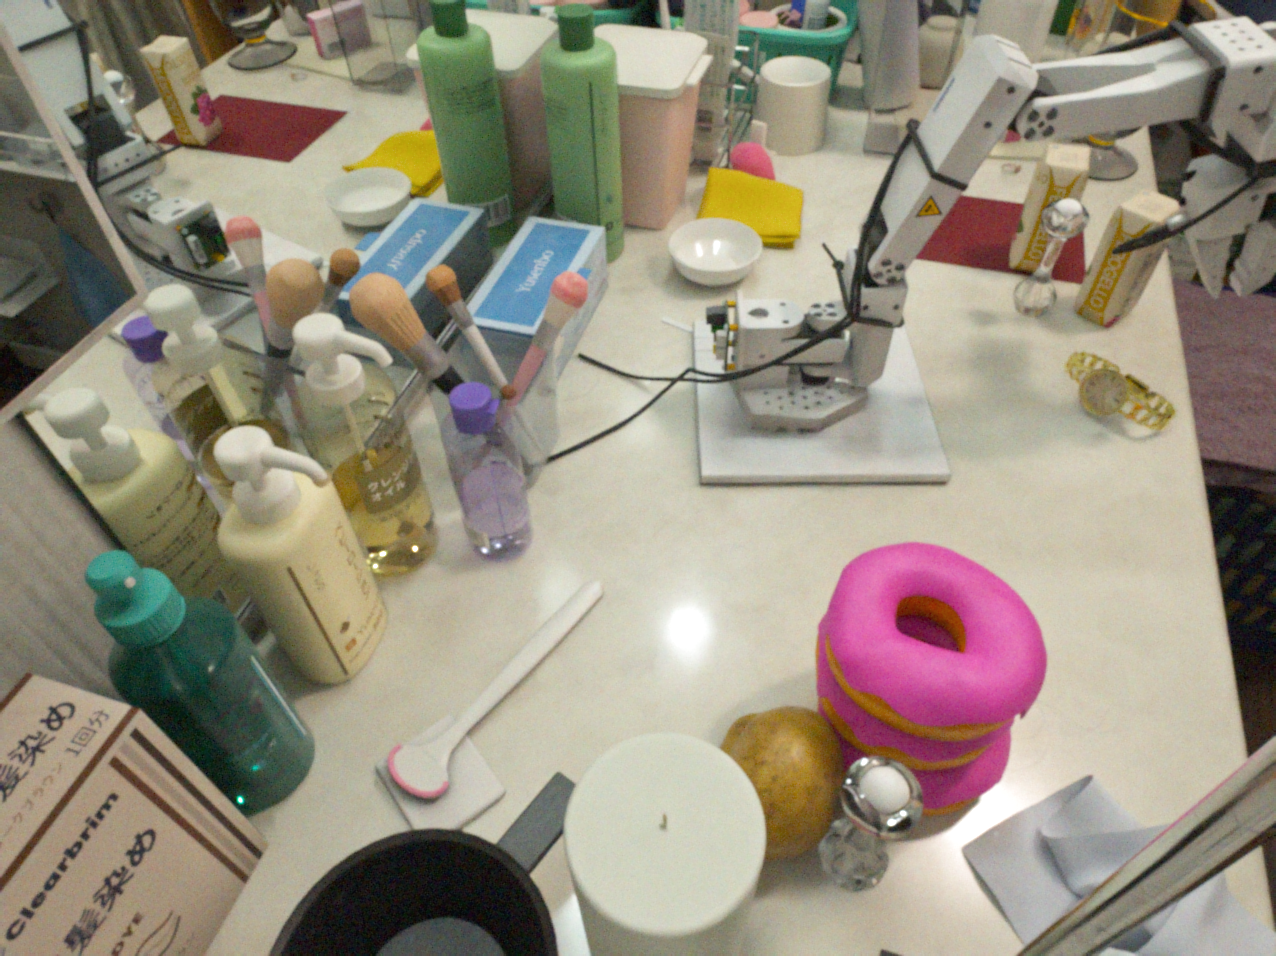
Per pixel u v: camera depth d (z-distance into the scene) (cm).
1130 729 48.6
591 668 51.9
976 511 59.4
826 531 58.5
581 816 30.8
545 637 52.5
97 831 33.1
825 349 61.2
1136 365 69.2
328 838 45.4
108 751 32.9
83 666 41.4
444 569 57.0
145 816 35.6
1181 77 46.5
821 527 58.7
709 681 51.1
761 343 60.8
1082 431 64.4
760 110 91.6
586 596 54.6
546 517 59.8
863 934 41.9
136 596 35.8
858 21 94.2
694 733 49.0
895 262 54.7
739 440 62.9
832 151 93.4
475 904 41.4
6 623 36.9
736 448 62.4
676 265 76.1
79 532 39.5
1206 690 50.1
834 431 63.3
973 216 84.1
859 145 94.1
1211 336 120.2
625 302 76.1
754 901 43.0
